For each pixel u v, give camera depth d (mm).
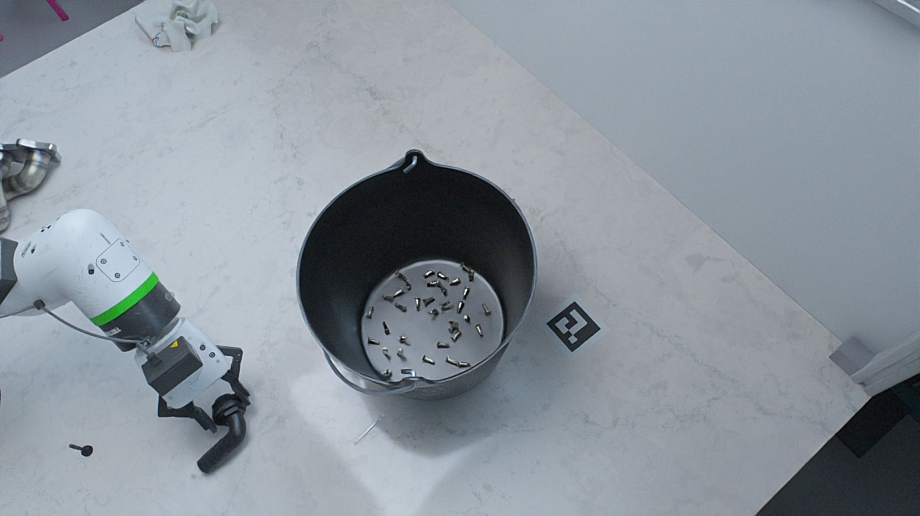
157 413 912
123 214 1197
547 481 919
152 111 1314
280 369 1029
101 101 1338
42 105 1346
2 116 1340
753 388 958
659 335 1009
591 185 1149
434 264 1093
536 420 961
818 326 995
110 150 1273
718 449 921
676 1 849
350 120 1261
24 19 2554
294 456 962
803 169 840
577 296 1050
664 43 916
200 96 1323
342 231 945
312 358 1034
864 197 785
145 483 959
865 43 667
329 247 930
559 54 1157
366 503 923
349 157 1219
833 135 769
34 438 1005
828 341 983
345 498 928
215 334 1067
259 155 1238
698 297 1033
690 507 888
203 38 1404
